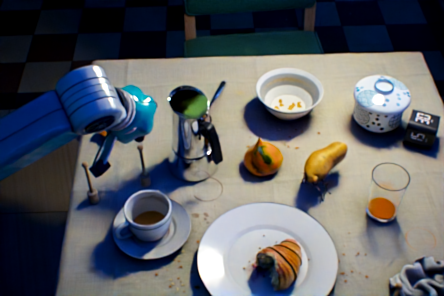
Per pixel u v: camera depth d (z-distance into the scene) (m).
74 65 2.727
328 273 1.103
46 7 3.035
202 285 1.110
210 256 1.132
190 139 1.203
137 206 1.183
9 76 2.681
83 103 0.763
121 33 2.885
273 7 2.000
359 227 1.193
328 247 1.139
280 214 1.195
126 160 1.317
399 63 1.528
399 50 2.779
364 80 1.352
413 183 1.267
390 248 1.160
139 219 1.186
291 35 2.052
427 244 1.165
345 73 1.505
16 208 2.191
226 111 1.417
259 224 1.186
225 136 1.363
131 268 1.136
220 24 2.925
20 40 2.856
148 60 1.544
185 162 1.246
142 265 1.140
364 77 1.494
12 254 2.058
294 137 1.359
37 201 2.211
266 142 1.288
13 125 0.785
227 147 1.341
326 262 1.120
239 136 1.363
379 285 1.107
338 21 2.934
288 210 1.197
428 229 1.189
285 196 1.247
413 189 1.256
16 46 2.825
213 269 1.114
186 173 1.261
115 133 0.888
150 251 1.145
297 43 2.020
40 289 1.968
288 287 1.097
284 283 1.070
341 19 2.944
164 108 1.426
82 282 1.117
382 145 1.340
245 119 1.399
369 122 1.333
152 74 1.509
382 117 1.312
